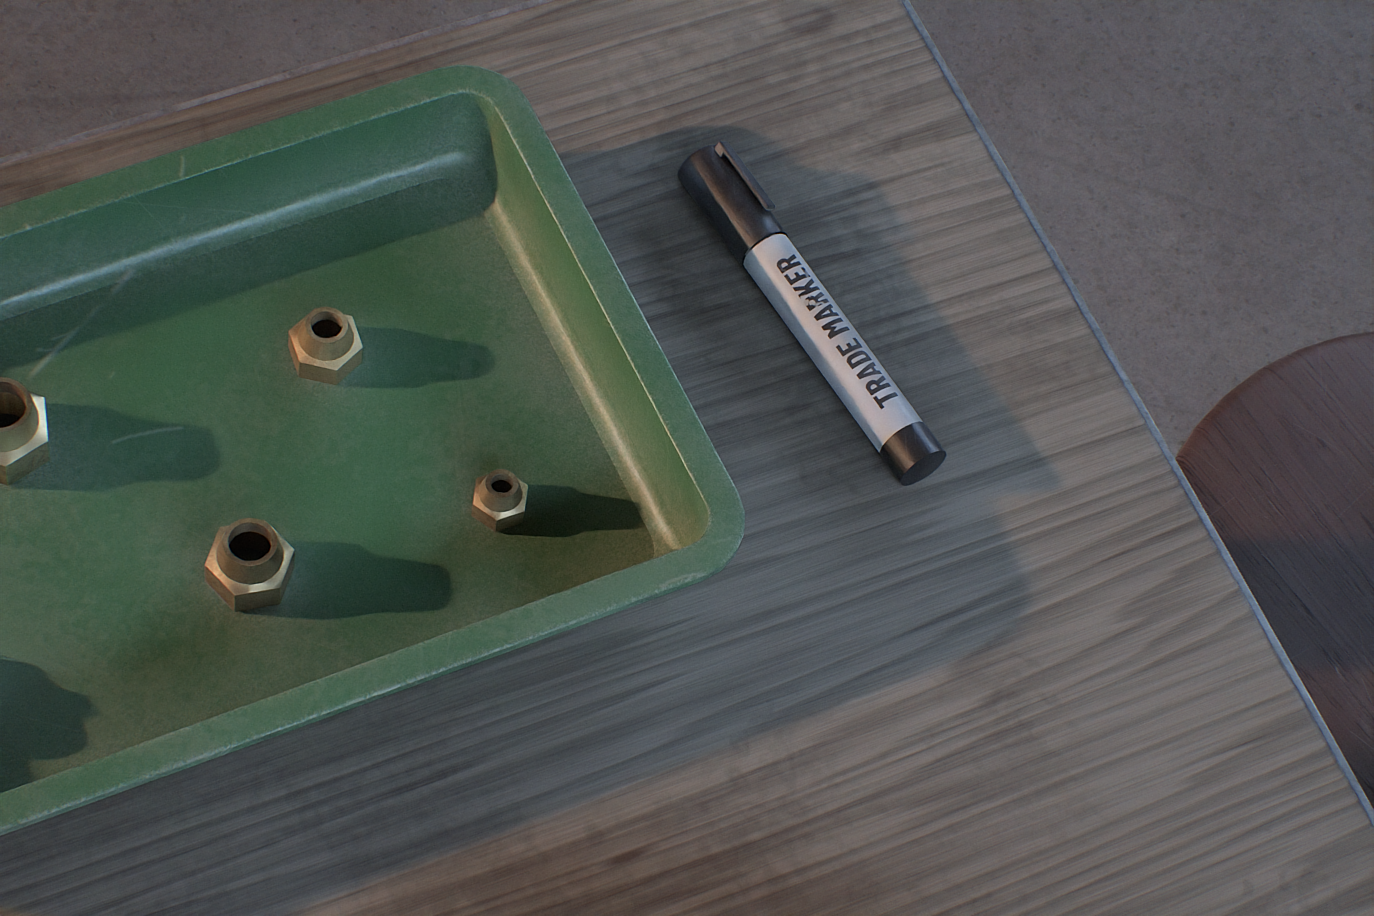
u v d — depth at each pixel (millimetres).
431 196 1130
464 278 1116
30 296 1092
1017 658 1073
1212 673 1078
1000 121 2178
